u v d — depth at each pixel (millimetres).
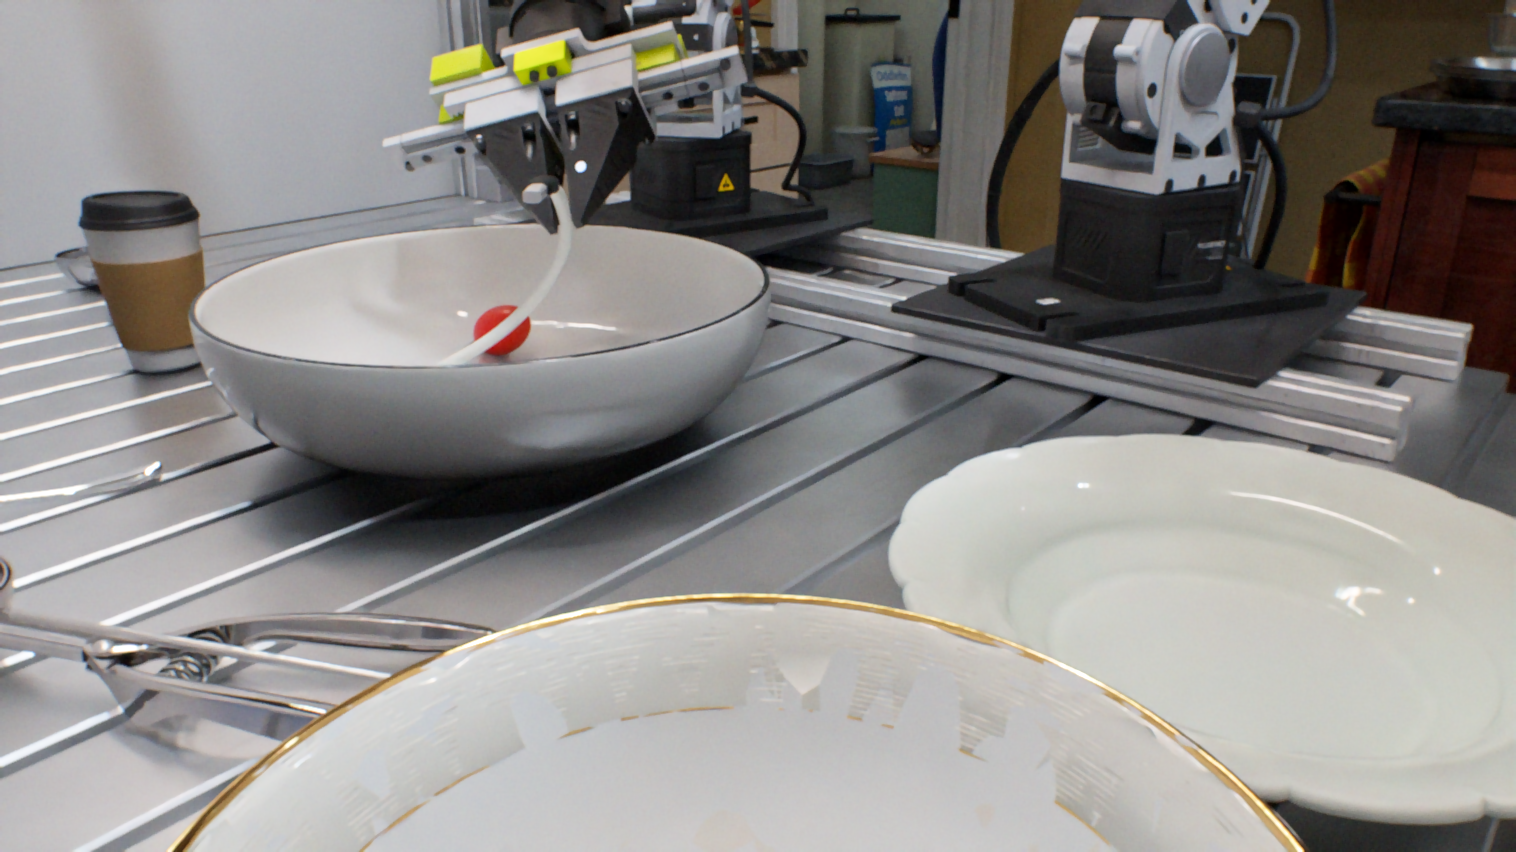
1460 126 1114
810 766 303
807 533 497
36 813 330
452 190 1286
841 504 525
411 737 274
